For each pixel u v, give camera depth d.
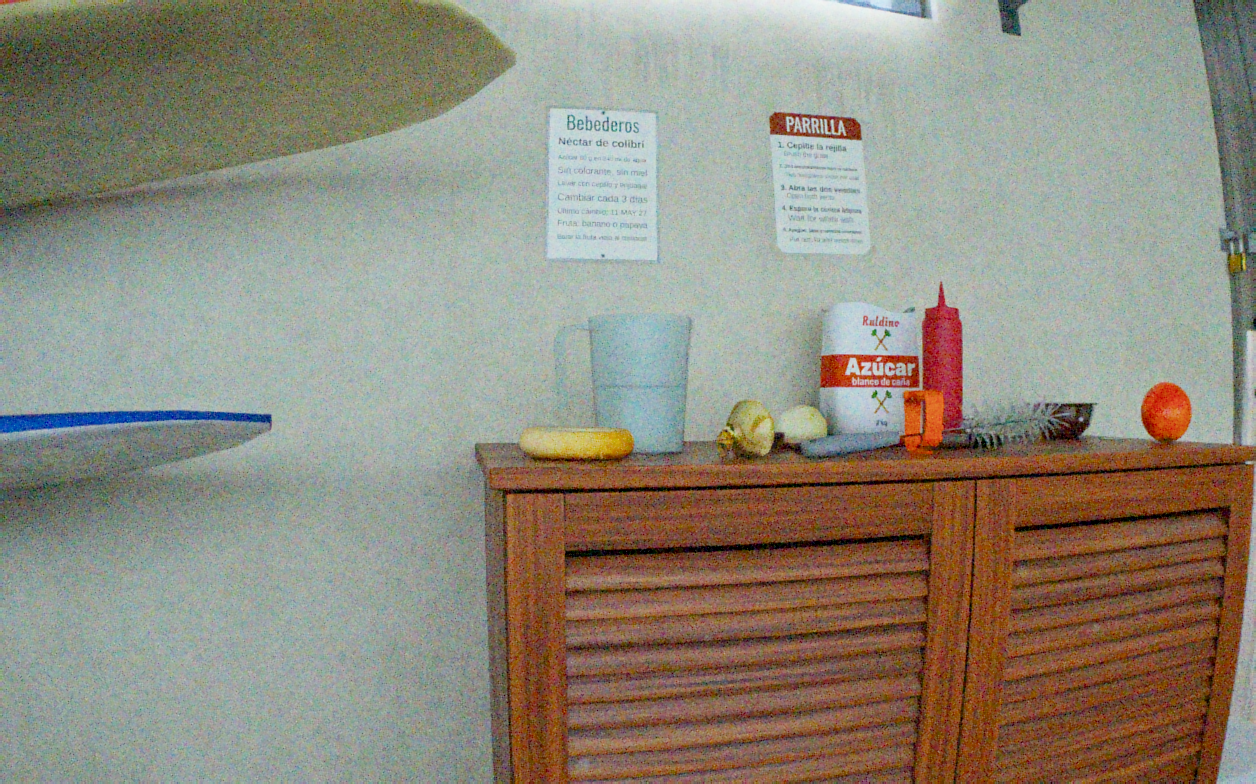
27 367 1.089
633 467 0.805
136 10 0.650
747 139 1.277
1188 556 0.935
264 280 1.156
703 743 0.823
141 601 1.127
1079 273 1.391
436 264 1.200
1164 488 0.921
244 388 1.153
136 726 1.124
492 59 0.904
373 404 1.187
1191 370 1.447
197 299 1.138
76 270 1.102
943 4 1.339
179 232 1.131
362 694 1.188
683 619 0.825
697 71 1.262
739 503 0.822
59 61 0.680
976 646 0.873
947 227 1.340
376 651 1.191
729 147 1.272
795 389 1.295
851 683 0.858
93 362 1.110
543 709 0.791
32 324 1.089
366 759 1.189
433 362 1.201
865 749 0.855
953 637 0.867
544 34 1.220
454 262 1.204
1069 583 0.906
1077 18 1.395
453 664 1.211
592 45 1.233
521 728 0.788
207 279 1.140
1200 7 1.459
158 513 1.132
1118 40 1.414
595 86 1.235
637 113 1.242
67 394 1.103
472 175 1.206
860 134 1.309
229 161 1.029
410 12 0.774
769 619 0.837
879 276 1.318
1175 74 1.443
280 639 1.166
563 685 0.794
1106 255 1.403
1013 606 0.884
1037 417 0.970
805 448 0.894
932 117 1.335
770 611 0.842
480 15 1.203
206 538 1.145
